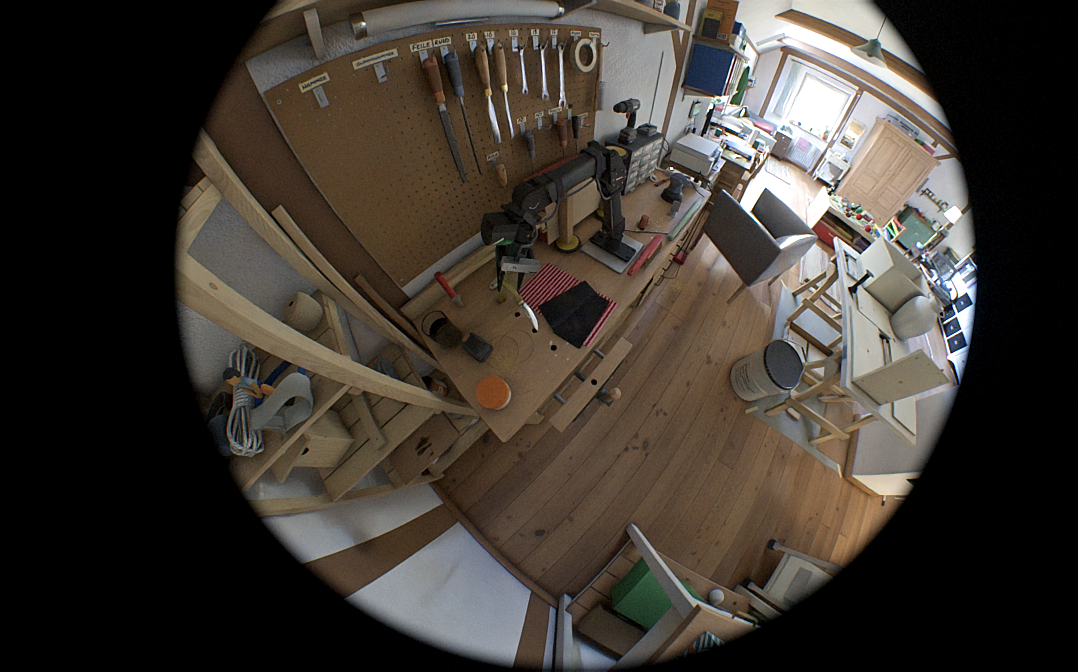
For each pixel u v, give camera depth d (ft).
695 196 4.011
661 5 1.862
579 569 2.372
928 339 4.332
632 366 4.891
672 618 0.821
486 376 2.056
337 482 1.225
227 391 0.648
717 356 4.976
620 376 4.755
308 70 0.621
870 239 5.931
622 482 3.430
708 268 6.661
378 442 1.550
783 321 5.486
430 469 3.052
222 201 0.536
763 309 5.764
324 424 1.336
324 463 1.194
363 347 2.016
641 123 4.121
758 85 11.907
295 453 0.863
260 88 0.472
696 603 0.874
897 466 1.528
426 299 2.387
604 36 2.165
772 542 2.151
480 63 1.343
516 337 2.320
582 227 3.344
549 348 2.263
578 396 1.984
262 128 0.593
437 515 2.412
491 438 3.871
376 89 1.016
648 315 5.676
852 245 6.759
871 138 7.627
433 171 1.735
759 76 11.425
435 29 1.064
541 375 2.094
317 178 1.008
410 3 0.691
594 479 3.476
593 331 2.378
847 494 2.320
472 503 3.041
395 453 2.291
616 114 3.361
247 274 0.814
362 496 1.469
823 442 3.298
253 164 0.636
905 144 5.673
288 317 0.931
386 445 1.589
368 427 1.616
